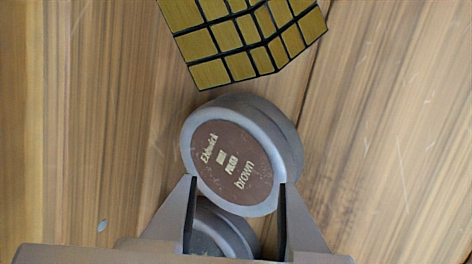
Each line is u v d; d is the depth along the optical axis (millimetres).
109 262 203
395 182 451
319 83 446
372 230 478
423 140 426
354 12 411
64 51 417
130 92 496
